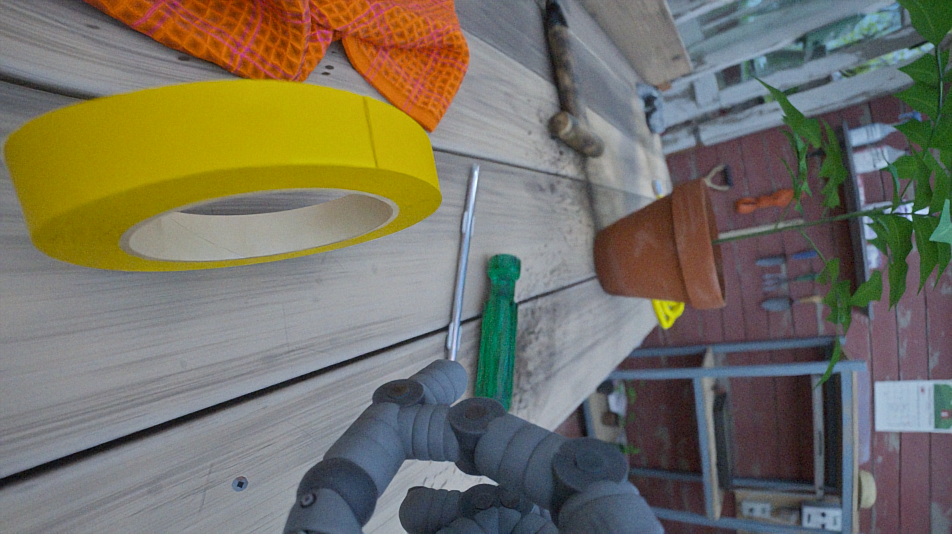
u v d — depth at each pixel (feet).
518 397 0.952
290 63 0.478
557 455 0.272
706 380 5.809
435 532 0.360
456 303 0.787
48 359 0.302
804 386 6.021
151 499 0.351
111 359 0.341
